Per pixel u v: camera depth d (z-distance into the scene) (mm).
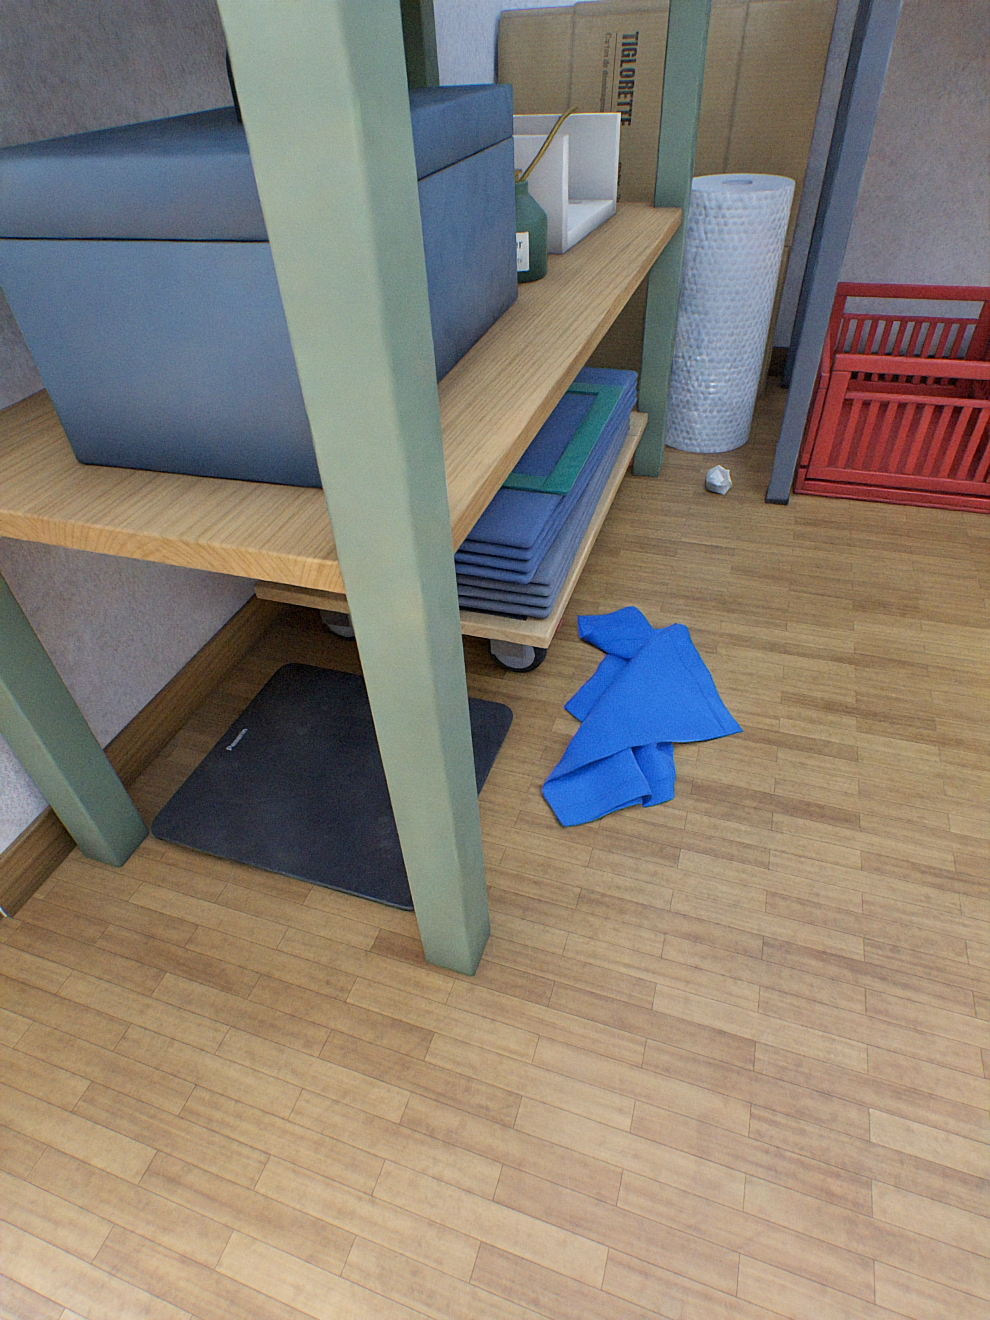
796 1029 580
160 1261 489
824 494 1197
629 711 813
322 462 336
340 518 353
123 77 651
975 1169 506
